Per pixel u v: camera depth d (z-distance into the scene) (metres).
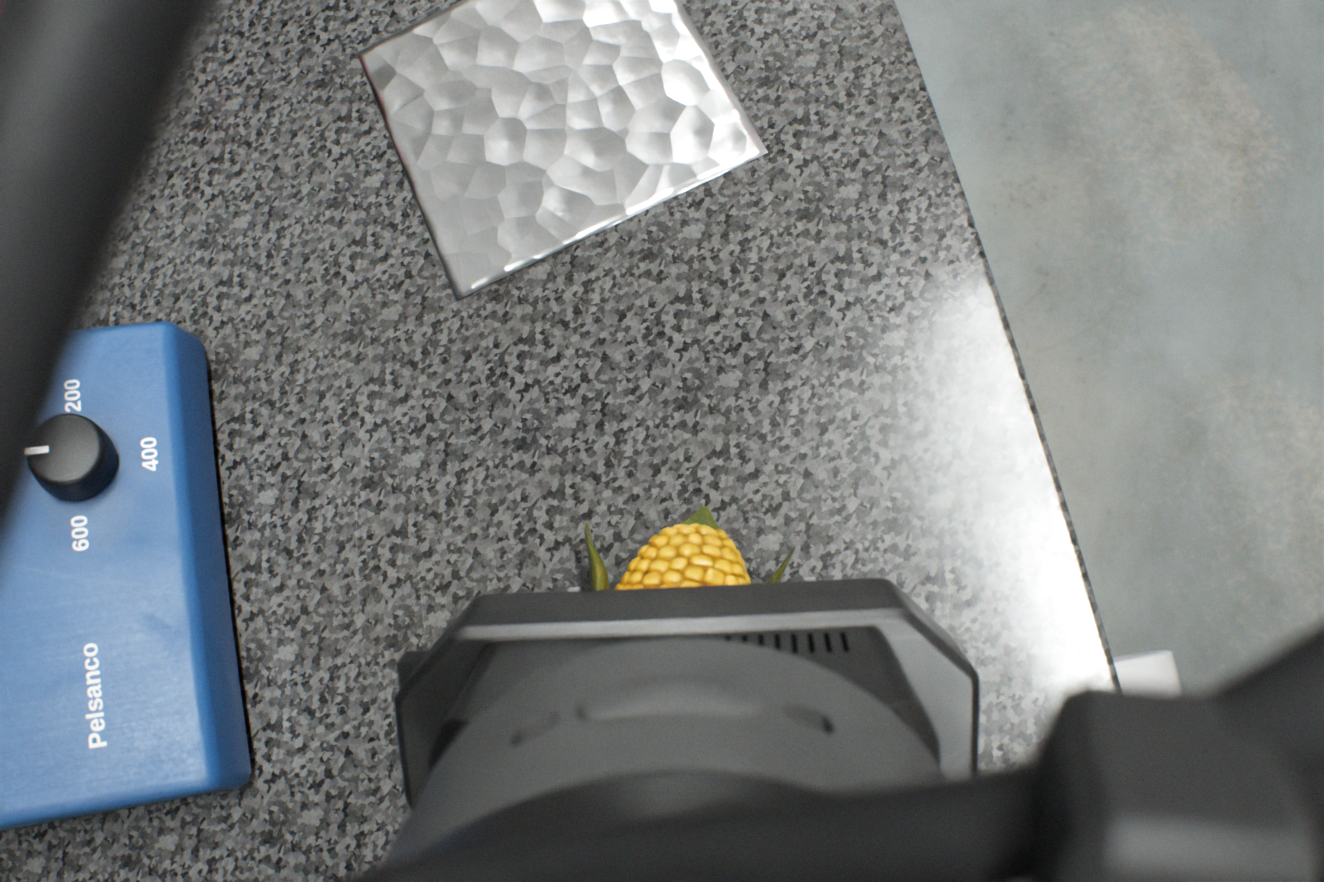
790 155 0.357
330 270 0.373
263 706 0.337
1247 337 1.201
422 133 0.381
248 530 0.353
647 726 0.119
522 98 0.378
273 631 0.342
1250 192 1.243
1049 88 1.315
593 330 0.352
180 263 0.384
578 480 0.340
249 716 0.336
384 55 0.393
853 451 0.329
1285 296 1.206
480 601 0.224
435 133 0.380
